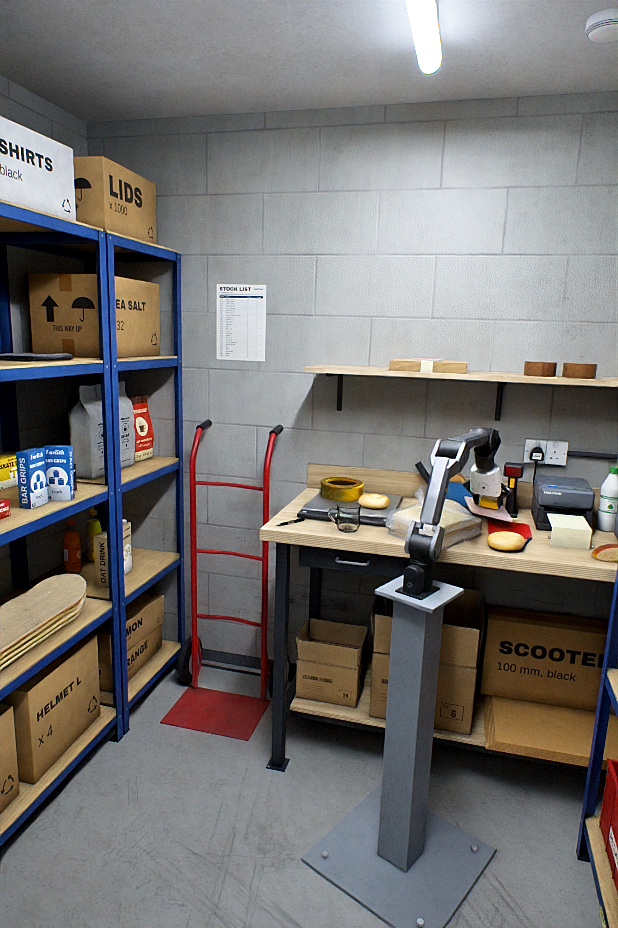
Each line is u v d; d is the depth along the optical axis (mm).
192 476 2448
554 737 2045
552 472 2291
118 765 2188
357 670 2197
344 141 2253
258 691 2666
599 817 1833
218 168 2390
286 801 2045
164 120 2407
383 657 2123
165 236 2498
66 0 1561
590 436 2233
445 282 2258
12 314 2183
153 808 1997
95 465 2217
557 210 2120
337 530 1988
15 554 2291
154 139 2432
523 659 2215
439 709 2107
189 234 2470
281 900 1688
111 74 2009
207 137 2377
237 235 2421
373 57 1825
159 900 1676
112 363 2063
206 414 2604
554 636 2173
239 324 2489
